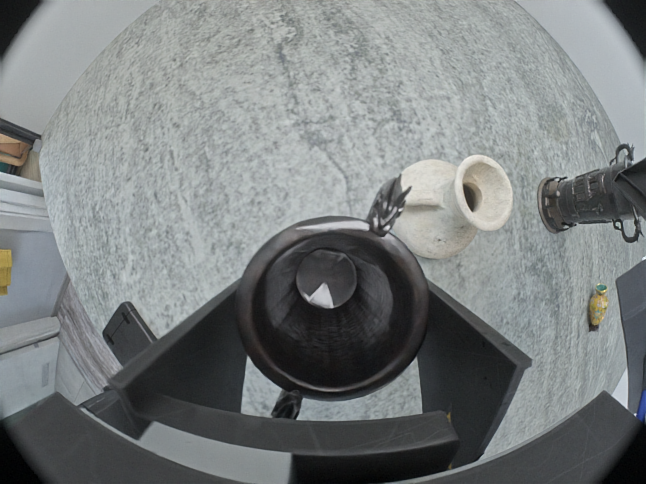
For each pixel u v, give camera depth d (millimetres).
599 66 161
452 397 52
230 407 65
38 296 676
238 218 215
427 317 77
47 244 630
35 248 556
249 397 211
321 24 221
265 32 221
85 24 138
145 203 215
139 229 214
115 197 215
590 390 211
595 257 217
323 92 219
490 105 220
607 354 213
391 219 74
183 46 220
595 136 223
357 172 217
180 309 212
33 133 190
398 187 77
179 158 216
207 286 213
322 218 78
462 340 53
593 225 218
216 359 62
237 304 78
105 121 217
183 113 217
